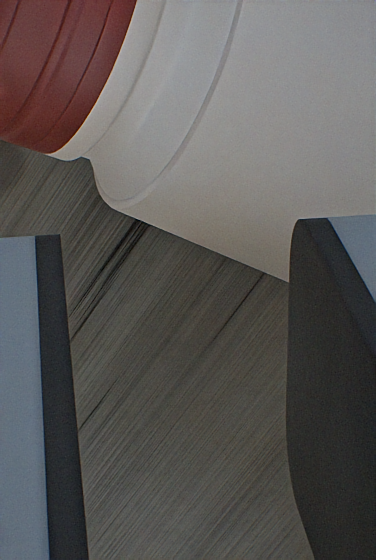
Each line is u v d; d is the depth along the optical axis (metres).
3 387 0.064
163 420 0.249
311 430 0.084
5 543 0.053
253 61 0.153
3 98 0.154
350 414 0.072
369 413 0.068
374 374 0.066
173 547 0.272
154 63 0.155
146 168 0.163
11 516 0.054
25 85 0.153
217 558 0.279
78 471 0.057
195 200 0.163
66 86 0.153
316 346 0.080
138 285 0.228
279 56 0.154
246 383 0.251
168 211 0.167
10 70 0.151
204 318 0.237
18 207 0.210
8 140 0.165
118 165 0.167
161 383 0.243
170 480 0.260
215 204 0.164
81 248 0.219
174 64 0.156
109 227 0.219
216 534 0.274
